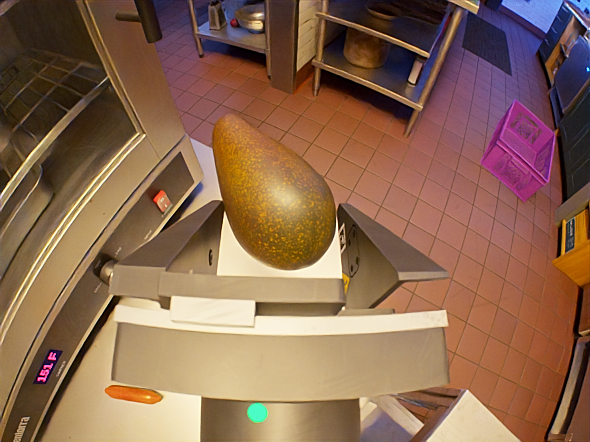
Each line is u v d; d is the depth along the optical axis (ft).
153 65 0.719
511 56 7.479
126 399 0.919
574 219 3.930
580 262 3.580
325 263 1.247
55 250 0.696
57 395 0.922
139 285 0.260
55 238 0.693
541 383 3.228
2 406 0.540
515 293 3.954
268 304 0.254
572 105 4.770
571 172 4.447
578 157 4.242
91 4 0.422
